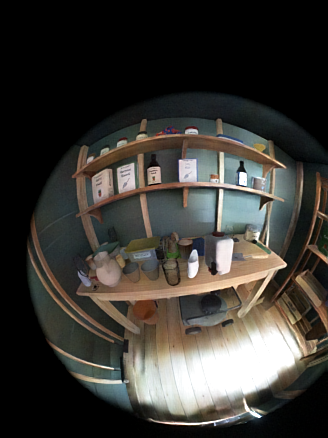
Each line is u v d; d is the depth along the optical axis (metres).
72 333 0.186
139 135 0.221
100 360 0.284
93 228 0.613
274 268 0.526
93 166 0.230
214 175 0.507
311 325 0.613
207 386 0.445
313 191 0.485
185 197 0.609
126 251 0.520
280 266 0.535
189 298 1.067
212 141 0.328
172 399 0.285
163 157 0.475
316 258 0.698
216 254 0.417
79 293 0.336
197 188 0.676
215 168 0.590
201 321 0.956
